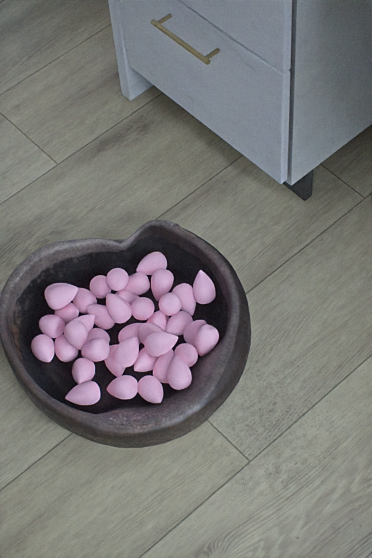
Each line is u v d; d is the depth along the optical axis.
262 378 1.862
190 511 1.729
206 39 1.870
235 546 1.690
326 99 1.892
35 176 2.157
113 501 1.746
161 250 1.969
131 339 1.798
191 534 1.706
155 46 2.035
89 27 2.403
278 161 1.931
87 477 1.773
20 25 2.421
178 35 1.940
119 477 1.770
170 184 2.125
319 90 1.855
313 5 1.675
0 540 1.717
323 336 1.904
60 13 2.436
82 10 2.437
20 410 1.853
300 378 1.858
